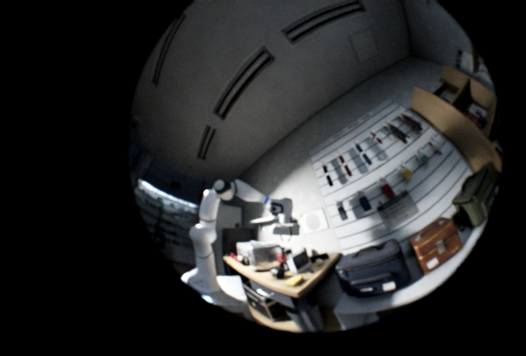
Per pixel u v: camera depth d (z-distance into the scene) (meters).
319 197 0.883
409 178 0.528
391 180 0.604
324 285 0.357
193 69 0.502
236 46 0.608
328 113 1.448
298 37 0.780
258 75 1.015
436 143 0.437
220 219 0.965
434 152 0.469
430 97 0.446
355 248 0.474
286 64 0.965
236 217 1.228
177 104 0.610
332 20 0.694
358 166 0.820
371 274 0.198
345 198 0.741
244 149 1.688
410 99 0.792
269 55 0.868
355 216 0.616
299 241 0.719
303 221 0.818
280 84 1.125
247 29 0.518
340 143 1.038
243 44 0.626
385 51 1.002
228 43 0.540
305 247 0.617
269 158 1.747
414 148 0.590
